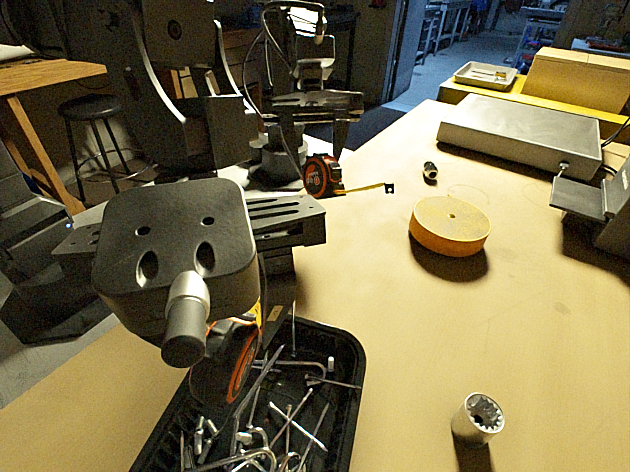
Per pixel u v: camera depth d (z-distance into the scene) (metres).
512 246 0.513
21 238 0.450
